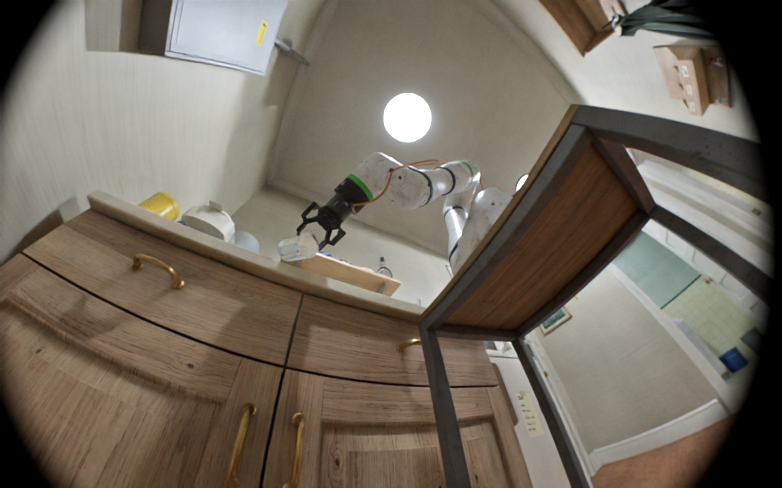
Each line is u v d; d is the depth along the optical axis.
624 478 0.523
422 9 1.011
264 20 0.504
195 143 0.631
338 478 0.205
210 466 0.151
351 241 1.710
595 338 1.410
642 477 0.429
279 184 1.815
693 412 0.493
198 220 0.599
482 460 0.288
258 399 0.241
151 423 0.148
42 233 0.187
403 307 0.501
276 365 0.299
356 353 0.377
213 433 0.181
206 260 0.359
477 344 0.555
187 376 0.211
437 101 1.438
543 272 0.336
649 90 0.607
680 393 0.625
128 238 0.285
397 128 1.405
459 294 0.322
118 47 0.204
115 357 0.167
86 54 0.153
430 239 2.305
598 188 0.225
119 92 0.261
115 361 0.165
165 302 0.260
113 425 0.120
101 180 0.306
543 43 0.967
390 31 1.116
